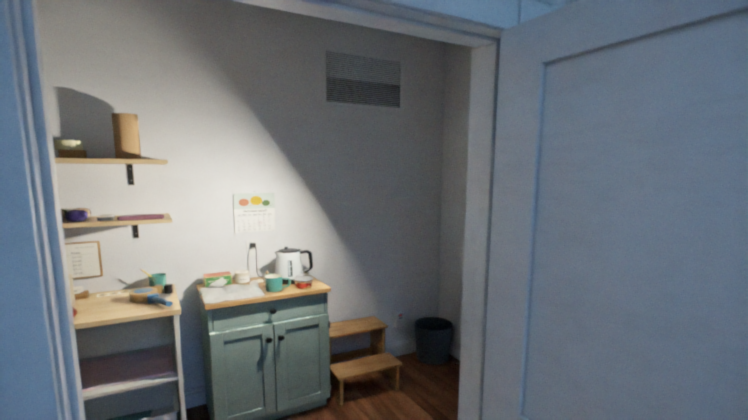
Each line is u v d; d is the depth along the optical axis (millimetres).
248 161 2245
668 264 649
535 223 868
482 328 1067
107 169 1940
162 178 2056
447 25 873
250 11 2143
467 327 1135
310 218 2464
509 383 952
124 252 2022
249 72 2183
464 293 1144
